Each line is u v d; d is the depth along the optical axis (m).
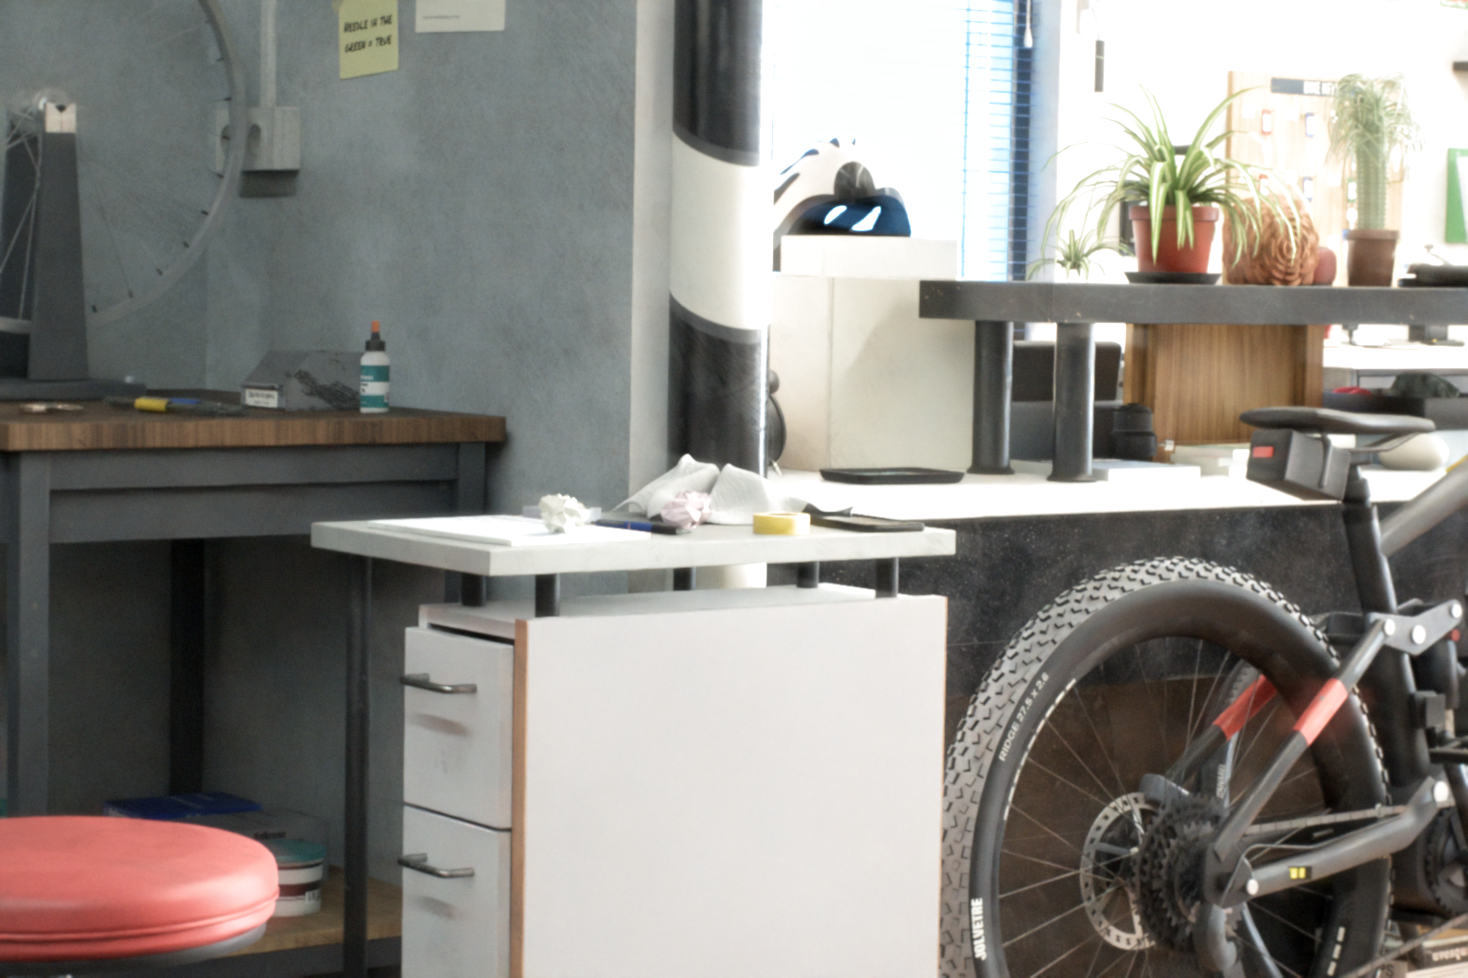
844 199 4.249
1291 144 6.584
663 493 3.460
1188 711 4.540
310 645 4.325
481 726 3.155
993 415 4.215
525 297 3.870
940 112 6.194
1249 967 4.043
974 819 3.487
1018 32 6.277
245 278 4.449
